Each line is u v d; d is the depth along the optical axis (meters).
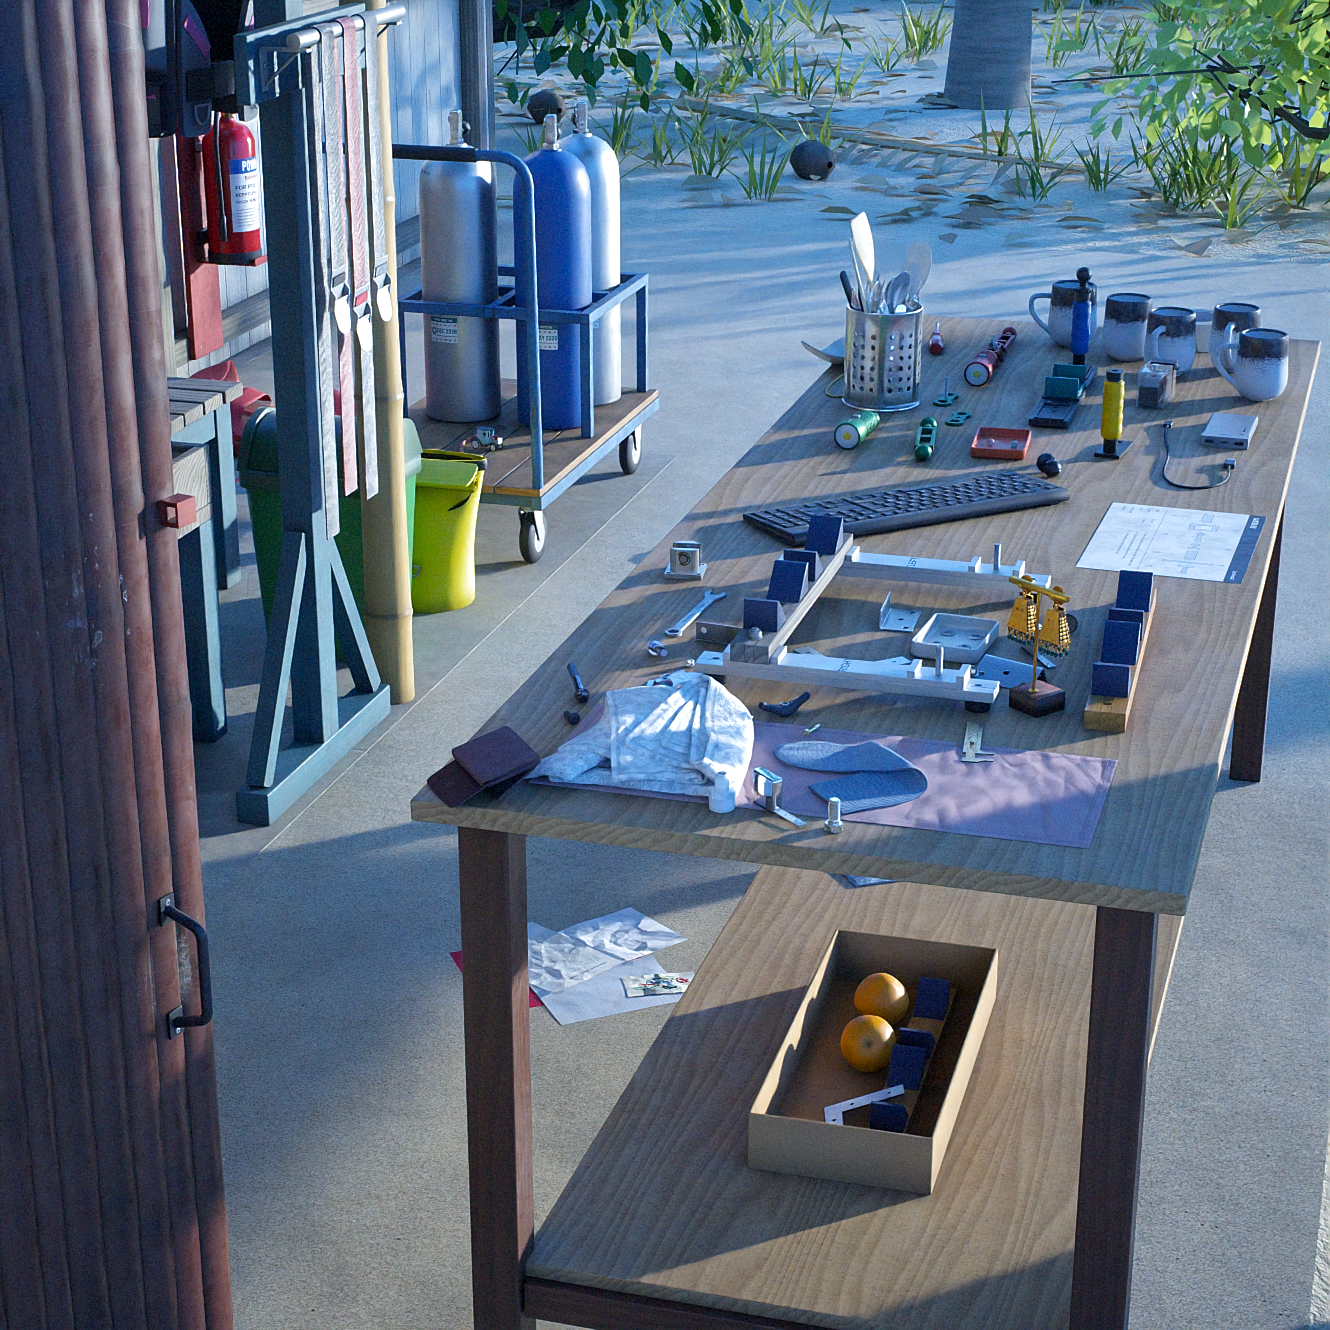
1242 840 4.421
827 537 3.167
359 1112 3.573
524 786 2.630
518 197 5.985
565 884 4.259
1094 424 3.938
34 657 1.998
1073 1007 3.397
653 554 3.342
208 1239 2.345
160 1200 2.266
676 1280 2.812
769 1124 2.996
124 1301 2.247
